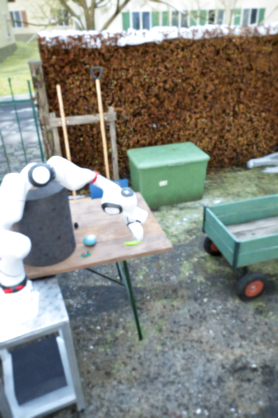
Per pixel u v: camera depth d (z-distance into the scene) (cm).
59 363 182.6
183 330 229.3
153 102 408.5
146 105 424.0
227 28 375.6
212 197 393.8
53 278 173.2
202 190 382.2
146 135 436.1
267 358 208.8
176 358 210.9
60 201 165.0
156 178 357.4
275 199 283.5
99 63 353.4
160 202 374.7
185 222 348.3
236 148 464.5
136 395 191.2
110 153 406.3
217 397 188.7
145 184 357.5
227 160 456.7
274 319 234.9
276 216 293.2
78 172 154.9
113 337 226.2
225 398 188.0
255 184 420.0
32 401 175.2
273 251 239.0
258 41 394.8
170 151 371.9
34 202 156.3
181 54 375.5
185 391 192.3
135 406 185.9
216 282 269.1
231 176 442.8
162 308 247.1
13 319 148.8
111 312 245.4
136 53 365.0
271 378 197.3
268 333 224.9
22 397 171.9
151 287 266.5
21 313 148.8
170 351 215.4
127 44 361.3
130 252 183.1
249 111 432.5
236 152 483.5
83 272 285.1
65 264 176.0
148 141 409.7
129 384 197.0
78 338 226.5
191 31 364.6
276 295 254.7
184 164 358.0
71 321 239.4
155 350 216.4
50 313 152.7
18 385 172.4
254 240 228.7
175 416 180.5
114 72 365.7
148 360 210.3
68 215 174.2
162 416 180.8
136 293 261.4
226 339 221.9
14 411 171.0
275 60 415.8
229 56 403.4
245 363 206.3
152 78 383.4
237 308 244.8
